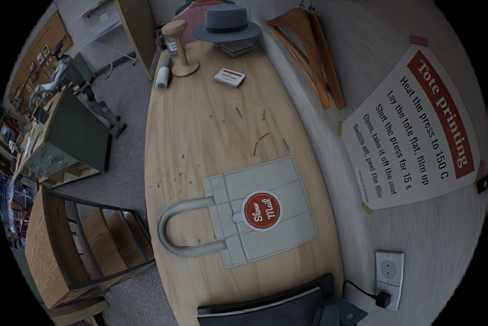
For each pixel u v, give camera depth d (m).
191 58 0.622
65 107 0.625
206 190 0.415
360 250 0.278
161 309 0.840
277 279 0.337
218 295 0.316
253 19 0.633
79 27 0.738
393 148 0.182
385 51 0.133
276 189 0.422
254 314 0.230
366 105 0.225
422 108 0.104
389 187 0.200
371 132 0.230
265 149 0.465
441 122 0.073
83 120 0.895
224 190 0.417
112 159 1.323
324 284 0.302
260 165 0.445
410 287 0.088
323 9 0.210
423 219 0.113
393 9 0.061
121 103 1.595
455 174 0.053
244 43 0.610
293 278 0.337
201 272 0.339
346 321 0.151
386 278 0.162
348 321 0.147
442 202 0.076
